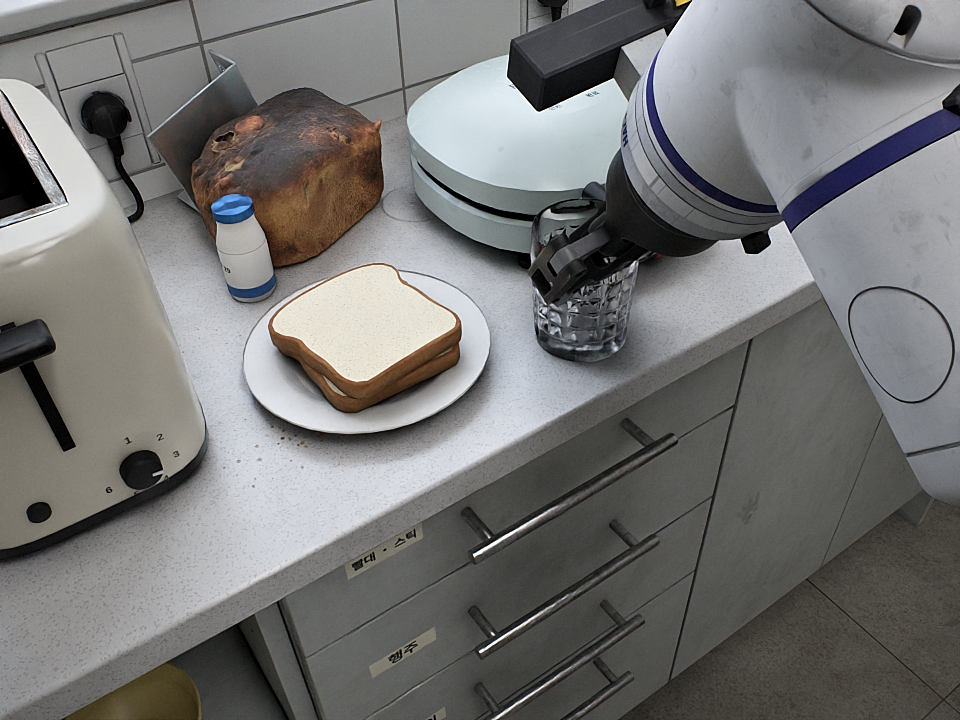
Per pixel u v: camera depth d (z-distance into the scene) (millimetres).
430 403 581
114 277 452
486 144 677
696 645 1180
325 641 646
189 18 745
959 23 266
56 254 428
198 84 782
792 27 284
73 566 508
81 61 711
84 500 506
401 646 716
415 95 925
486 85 737
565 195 659
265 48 800
